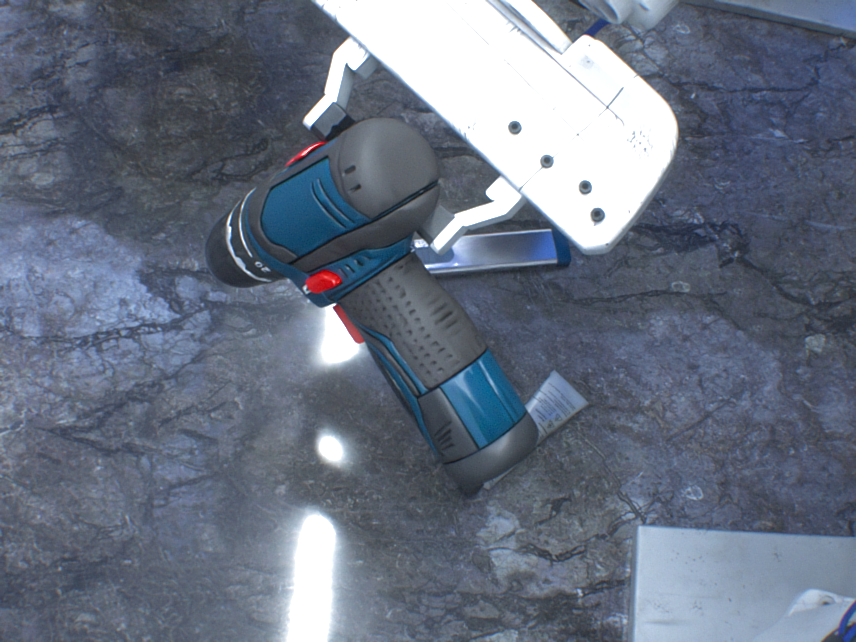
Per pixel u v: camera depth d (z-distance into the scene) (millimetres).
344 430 769
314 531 739
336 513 746
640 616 724
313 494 749
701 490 780
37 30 872
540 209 482
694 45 938
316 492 750
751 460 793
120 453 744
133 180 826
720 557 746
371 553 738
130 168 830
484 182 858
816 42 959
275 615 714
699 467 787
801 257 866
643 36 934
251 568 724
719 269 852
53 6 883
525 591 738
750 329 835
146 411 758
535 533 755
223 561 724
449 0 491
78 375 762
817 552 754
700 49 937
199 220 819
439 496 758
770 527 774
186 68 871
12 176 817
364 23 495
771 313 842
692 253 855
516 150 481
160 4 894
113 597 705
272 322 794
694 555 745
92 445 744
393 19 493
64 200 814
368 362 791
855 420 815
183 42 880
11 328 770
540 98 480
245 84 870
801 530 775
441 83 488
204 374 774
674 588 734
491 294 822
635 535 753
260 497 744
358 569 732
